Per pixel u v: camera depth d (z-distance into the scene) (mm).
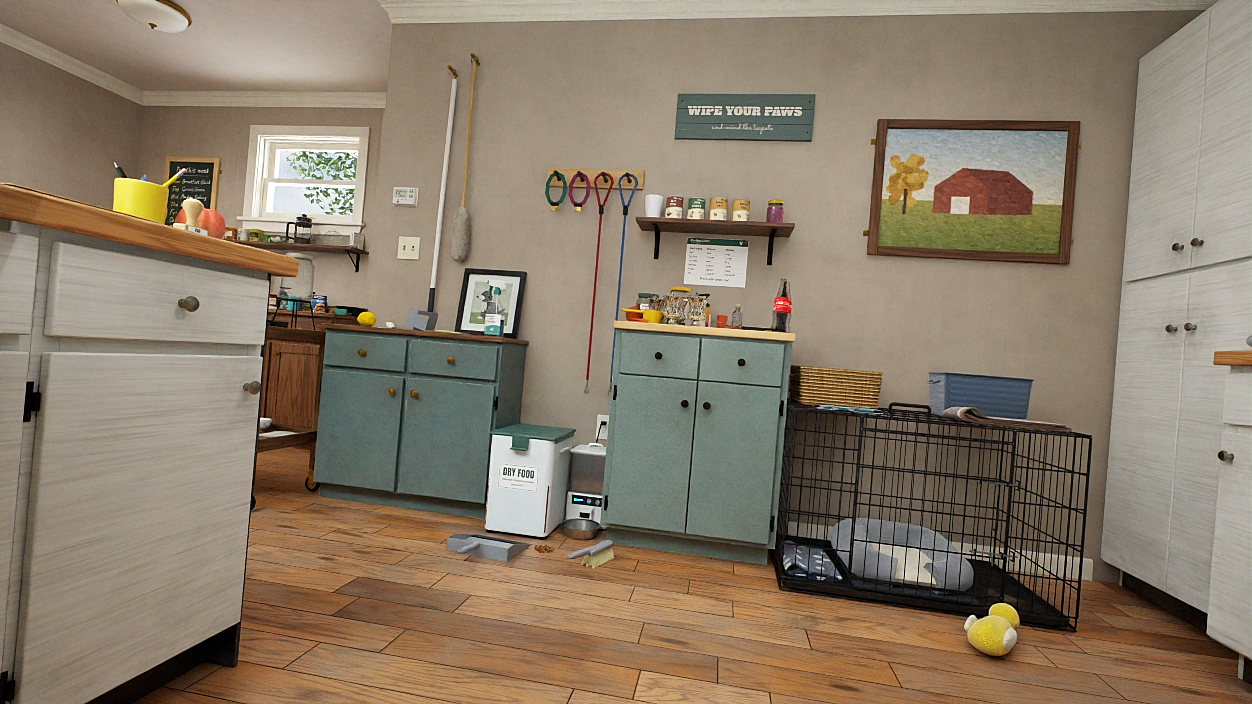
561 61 2816
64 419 888
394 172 2954
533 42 2842
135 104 4356
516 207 2841
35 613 871
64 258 871
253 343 1233
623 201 2686
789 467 1996
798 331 2606
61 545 898
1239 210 1826
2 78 3565
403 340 2550
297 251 4165
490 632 1532
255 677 1250
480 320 2804
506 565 2014
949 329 2501
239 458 1221
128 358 976
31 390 858
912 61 2547
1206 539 1848
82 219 872
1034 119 2461
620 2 2737
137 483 1009
